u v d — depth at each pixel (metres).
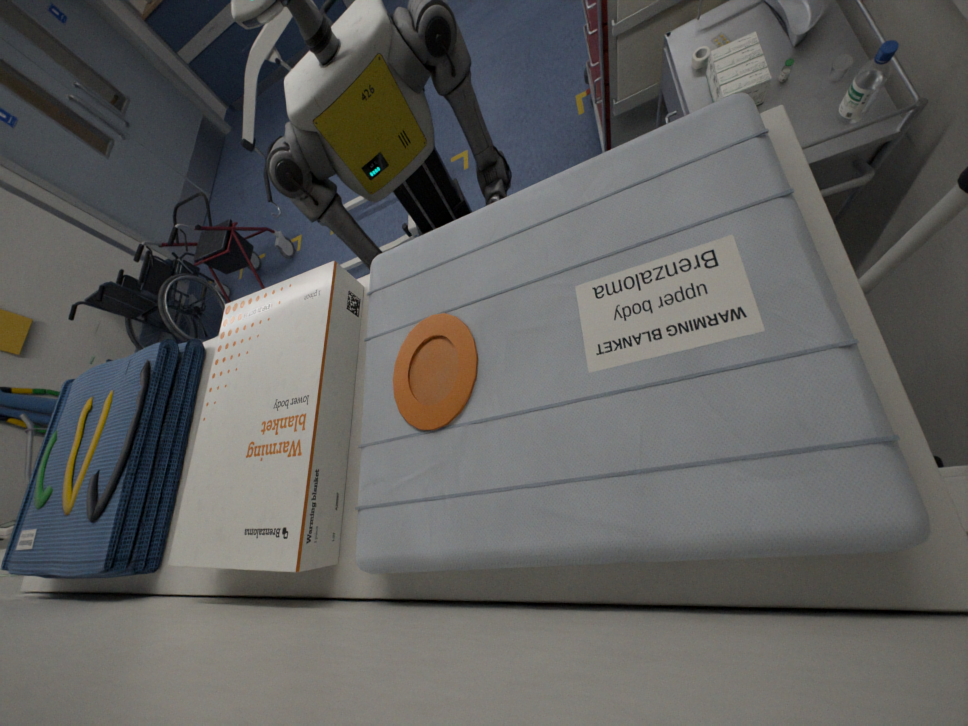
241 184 4.207
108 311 3.003
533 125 2.500
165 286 3.027
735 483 0.193
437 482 0.269
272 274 3.408
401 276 0.344
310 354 0.349
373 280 0.360
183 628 0.262
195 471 0.377
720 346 0.213
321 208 0.919
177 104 4.252
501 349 0.276
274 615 0.282
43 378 2.764
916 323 0.983
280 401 0.349
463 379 0.280
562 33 2.620
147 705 0.141
